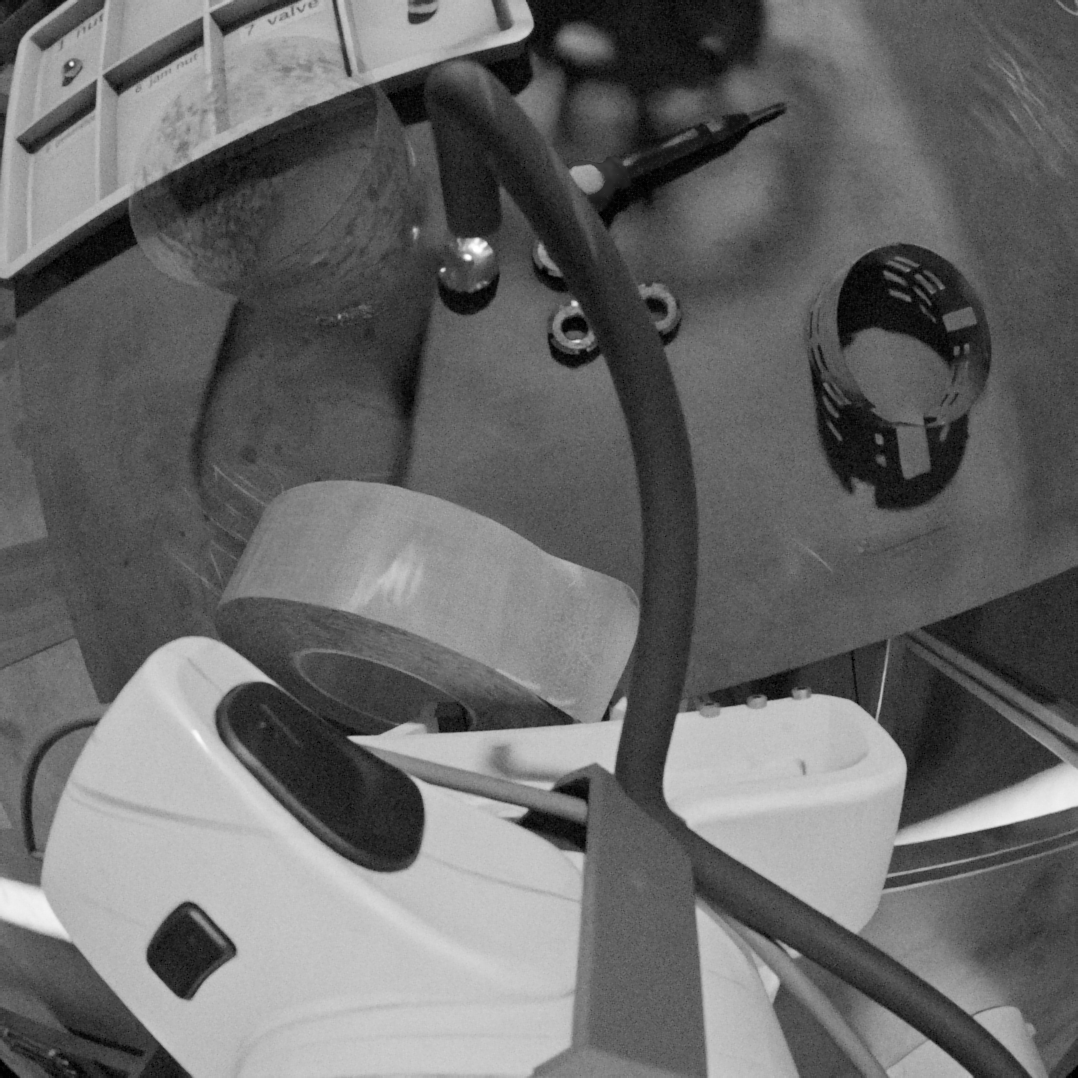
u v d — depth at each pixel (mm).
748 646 347
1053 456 321
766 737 173
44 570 449
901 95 299
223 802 68
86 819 73
